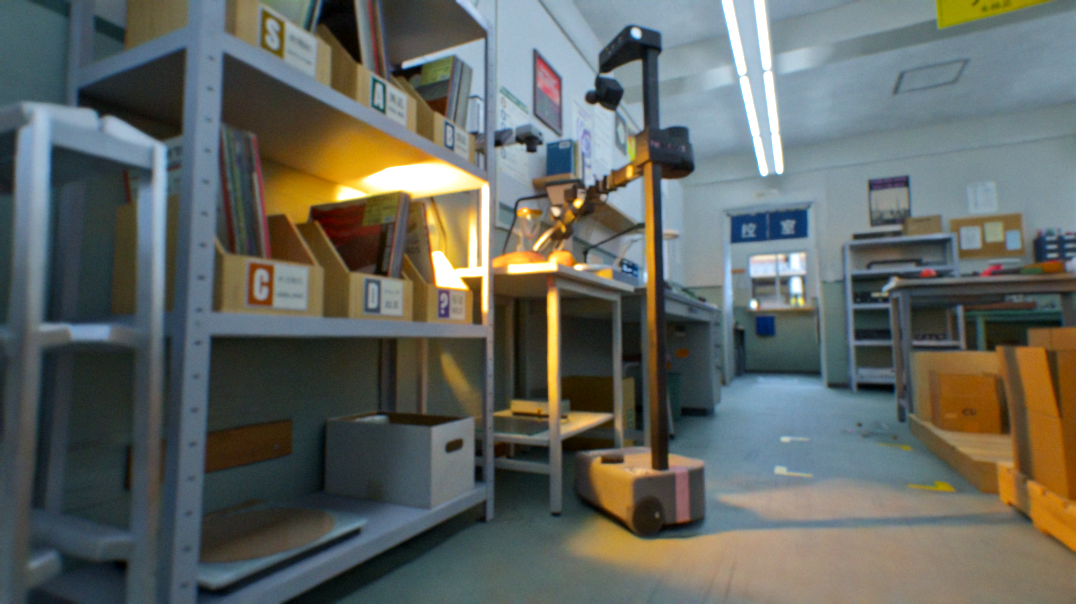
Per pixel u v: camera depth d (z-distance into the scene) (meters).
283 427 1.391
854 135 5.781
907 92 4.793
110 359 1.065
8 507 0.577
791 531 1.449
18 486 0.573
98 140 0.677
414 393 1.897
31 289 0.598
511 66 2.667
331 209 1.403
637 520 1.402
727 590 1.108
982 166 5.331
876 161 5.708
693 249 6.504
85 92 1.019
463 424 1.471
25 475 0.578
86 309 1.034
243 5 0.932
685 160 1.564
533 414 2.089
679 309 2.710
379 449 1.406
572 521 1.536
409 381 1.876
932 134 5.528
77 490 1.012
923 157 5.546
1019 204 5.187
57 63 1.013
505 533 1.442
